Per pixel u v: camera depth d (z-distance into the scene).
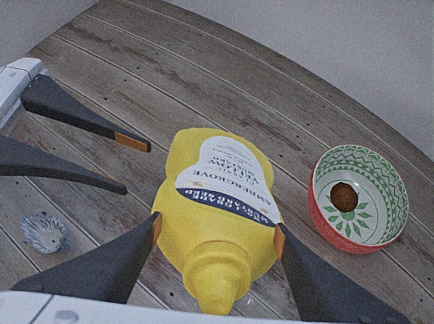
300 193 0.699
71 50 0.926
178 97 0.815
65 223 0.736
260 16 0.774
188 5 0.917
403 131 0.705
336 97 0.772
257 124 0.766
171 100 0.814
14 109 0.305
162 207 0.235
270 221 0.236
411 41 0.507
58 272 0.127
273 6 0.716
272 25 0.772
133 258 0.157
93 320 0.085
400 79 0.604
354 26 0.595
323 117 0.755
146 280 0.676
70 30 0.964
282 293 0.637
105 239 0.714
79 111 0.294
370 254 0.637
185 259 0.223
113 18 0.960
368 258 0.635
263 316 0.628
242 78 0.817
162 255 0.689
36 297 0.095
